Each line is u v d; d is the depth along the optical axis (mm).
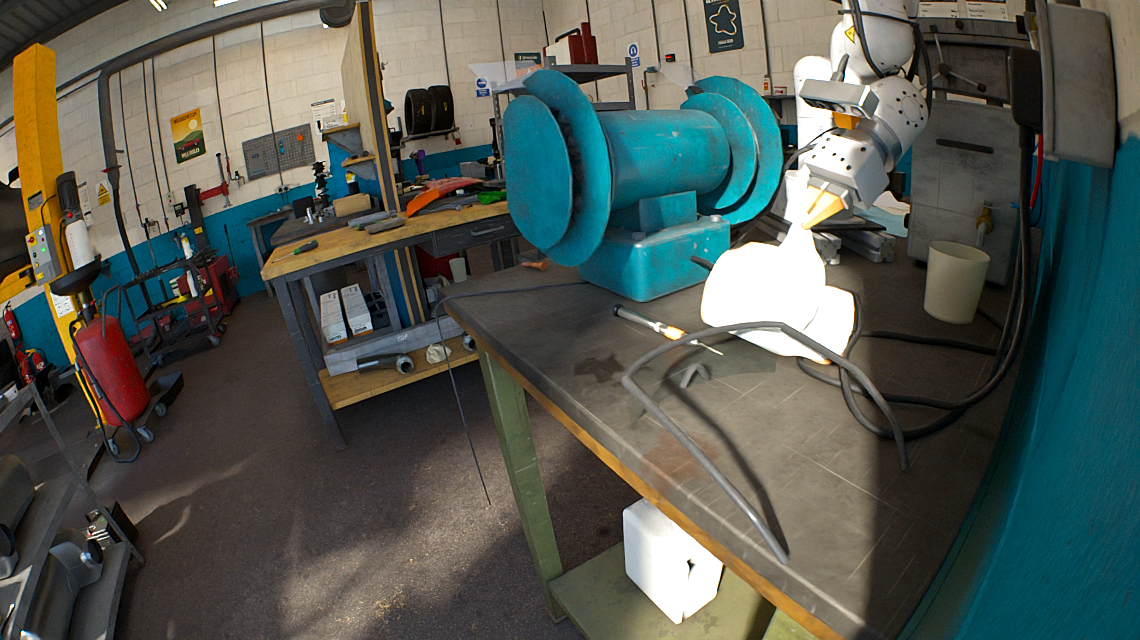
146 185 3388
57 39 1778
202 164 3764
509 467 783
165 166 3475
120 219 3005
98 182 2941
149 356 2682
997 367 264
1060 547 66
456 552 1235
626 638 763
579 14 4791
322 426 1914
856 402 302
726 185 593
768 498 236
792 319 389
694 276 553
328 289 3904
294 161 4414
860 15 335
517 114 450
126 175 3174
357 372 1966
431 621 1003
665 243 509
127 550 940
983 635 90
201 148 3689
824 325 414
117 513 1053
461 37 4972
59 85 2087
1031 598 67
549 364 416
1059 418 142
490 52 5251
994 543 175
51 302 1488
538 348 449
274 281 1403
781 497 235
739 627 742
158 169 3428
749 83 3304
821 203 405
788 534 210
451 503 1435
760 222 803
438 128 4795
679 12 3569
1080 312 158
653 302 527
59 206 1455
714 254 561
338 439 1721
